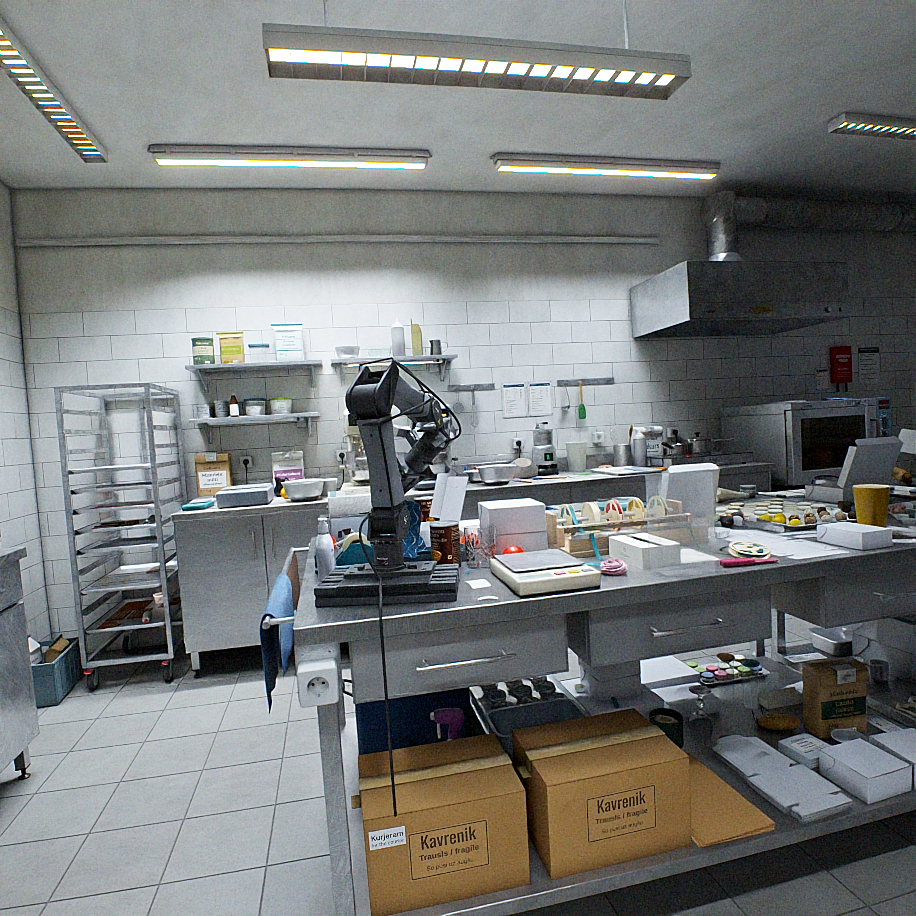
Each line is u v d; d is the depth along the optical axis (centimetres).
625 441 424.1
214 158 310.1
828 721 171.9
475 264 397.5
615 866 129.5
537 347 408.1
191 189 359.7
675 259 427.4
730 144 344.5
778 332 439.6
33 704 221.9
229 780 213.6
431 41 138.7
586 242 410.7
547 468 402.3
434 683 116.9
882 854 155.5
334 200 377.3
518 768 139.3
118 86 250.4
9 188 337.8
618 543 144.2
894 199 450.1
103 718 268.1
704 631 128.8
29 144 291.4
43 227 343.7
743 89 284.5
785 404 368.0
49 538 350.5
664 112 303.9
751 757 163.6
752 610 131.1
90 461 353.6
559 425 413.5
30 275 343.3
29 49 220.9
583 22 229.9
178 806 199.0
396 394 127.8
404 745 178.6
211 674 314.4
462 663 113.4
